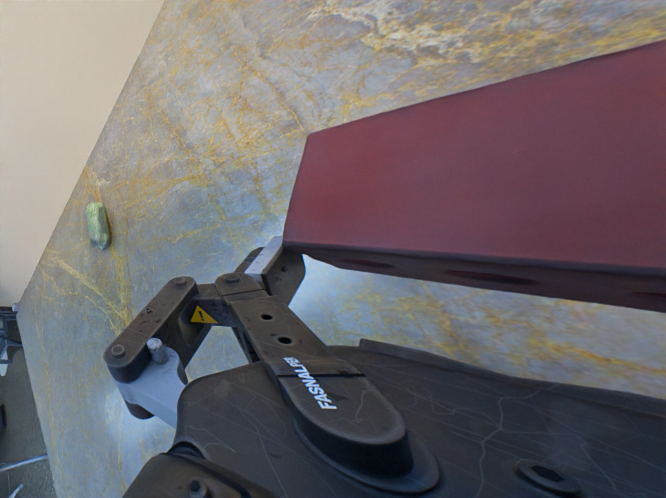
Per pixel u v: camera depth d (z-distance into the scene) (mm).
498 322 181
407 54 243
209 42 453
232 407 52
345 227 77
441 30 228
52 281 818
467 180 60
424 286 210
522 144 55
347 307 246
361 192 76
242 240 340
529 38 191
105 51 612
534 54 188
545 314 168
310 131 298
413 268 77
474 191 59
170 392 67
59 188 794
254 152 349
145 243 494
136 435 427
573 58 176
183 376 75
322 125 290
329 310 256
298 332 55
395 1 257
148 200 510
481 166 59
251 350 72
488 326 184
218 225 373
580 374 156
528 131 54
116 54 623
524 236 52
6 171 708
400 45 248
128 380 76
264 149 338
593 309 156
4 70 569
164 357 77
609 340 151
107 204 632
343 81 281
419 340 207
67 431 595
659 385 139
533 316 171
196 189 418
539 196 52
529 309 172
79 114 680
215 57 435
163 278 441
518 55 194
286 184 309
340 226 79
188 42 498
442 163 64
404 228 67
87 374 572
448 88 219
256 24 382
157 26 594
